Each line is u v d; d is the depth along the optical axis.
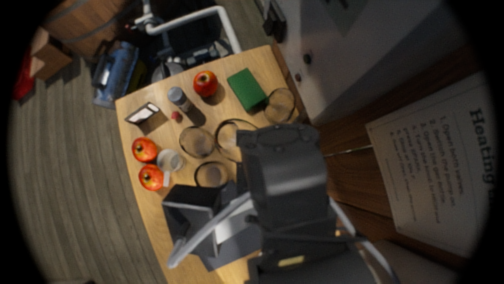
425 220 0.187
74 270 1.280
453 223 0.143
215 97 0.569
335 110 0.210
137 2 1.094
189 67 1.232
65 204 1.353
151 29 0.948
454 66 0.109
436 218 0.168
